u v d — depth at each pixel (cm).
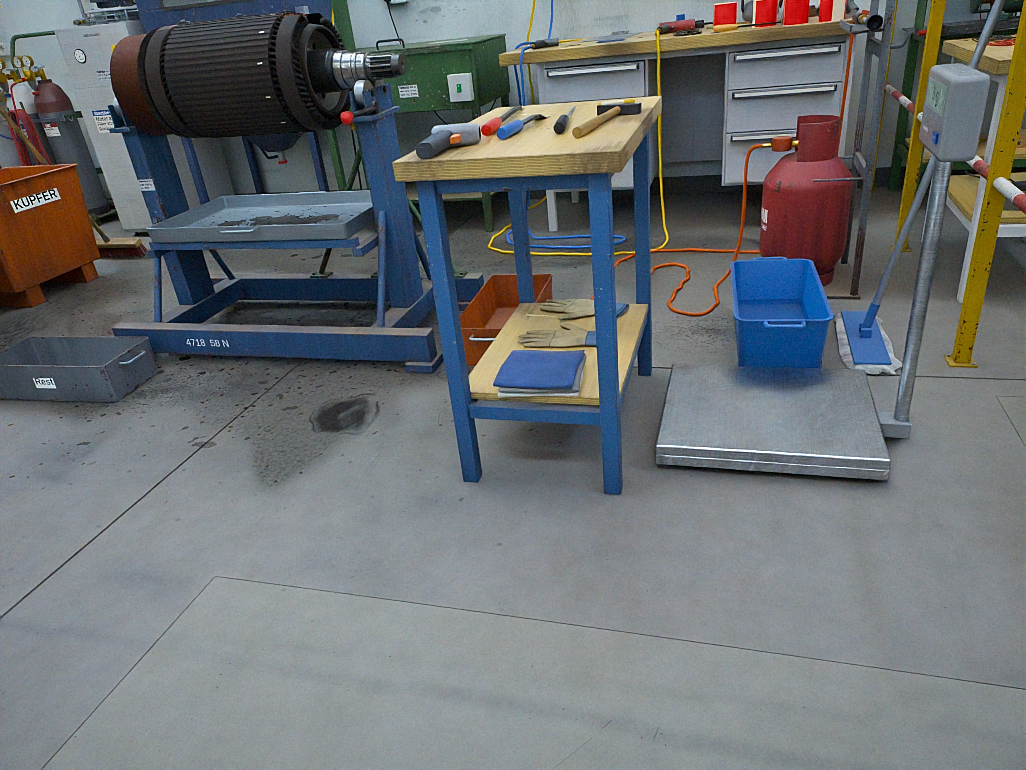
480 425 211.1
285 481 195.4
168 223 269.5
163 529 181.8
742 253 319.2
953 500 161.7
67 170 362.4
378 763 118.9
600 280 151.0
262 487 194.0
